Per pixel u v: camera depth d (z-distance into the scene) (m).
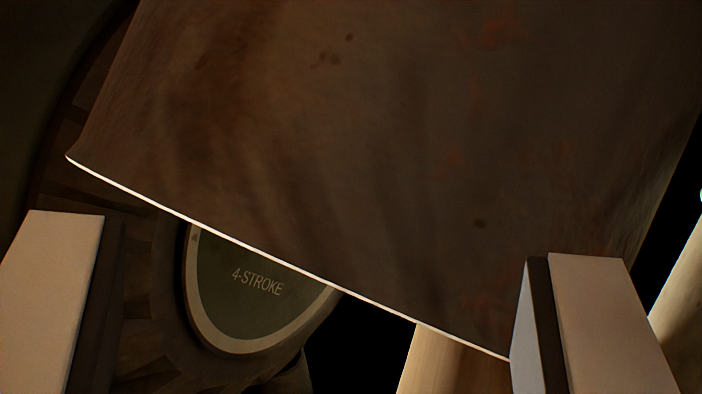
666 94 0.249
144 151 0.244
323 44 0.234
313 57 0.234
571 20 0.236
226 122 0.237
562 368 0.148
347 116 0.233
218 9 0.243
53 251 0.154
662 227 4.786
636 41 0.241
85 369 0.142
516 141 0.235
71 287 0.150
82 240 0.156
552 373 0.147
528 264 0.161
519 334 0.163
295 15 0.236
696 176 4.810
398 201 0.232
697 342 0.514
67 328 0.144
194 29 0.245
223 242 0.461
